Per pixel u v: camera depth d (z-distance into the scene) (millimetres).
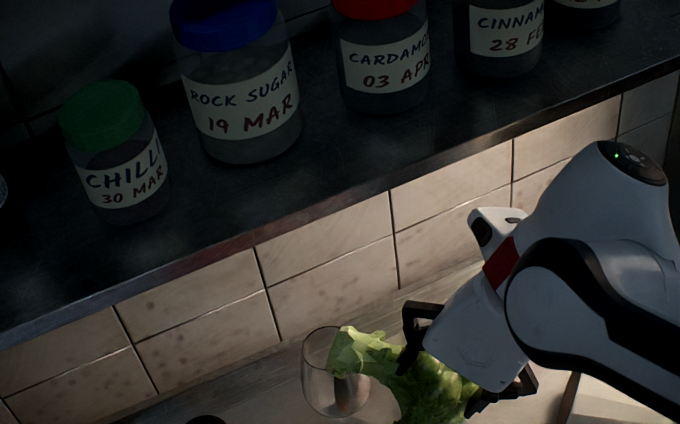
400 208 1198
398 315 1317
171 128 849
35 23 793
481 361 845
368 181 765
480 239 820
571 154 1289
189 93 753
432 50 887
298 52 912
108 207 741
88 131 685
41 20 794
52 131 872
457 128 799
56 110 866
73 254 745
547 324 618
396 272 1289
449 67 864
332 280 1236
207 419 1148
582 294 601
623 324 576
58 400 1153
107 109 703
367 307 1282
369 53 766
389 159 780
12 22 782
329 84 867
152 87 900
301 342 1256
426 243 1274
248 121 754
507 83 836
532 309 627
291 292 1215
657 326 561
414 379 911
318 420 1259
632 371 572
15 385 1097
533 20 797
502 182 1259
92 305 716
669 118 1343
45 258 746
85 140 689
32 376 1100
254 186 777
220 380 1233
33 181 820
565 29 888
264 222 744
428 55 806
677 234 1609
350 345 966
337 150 797
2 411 1119
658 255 666
